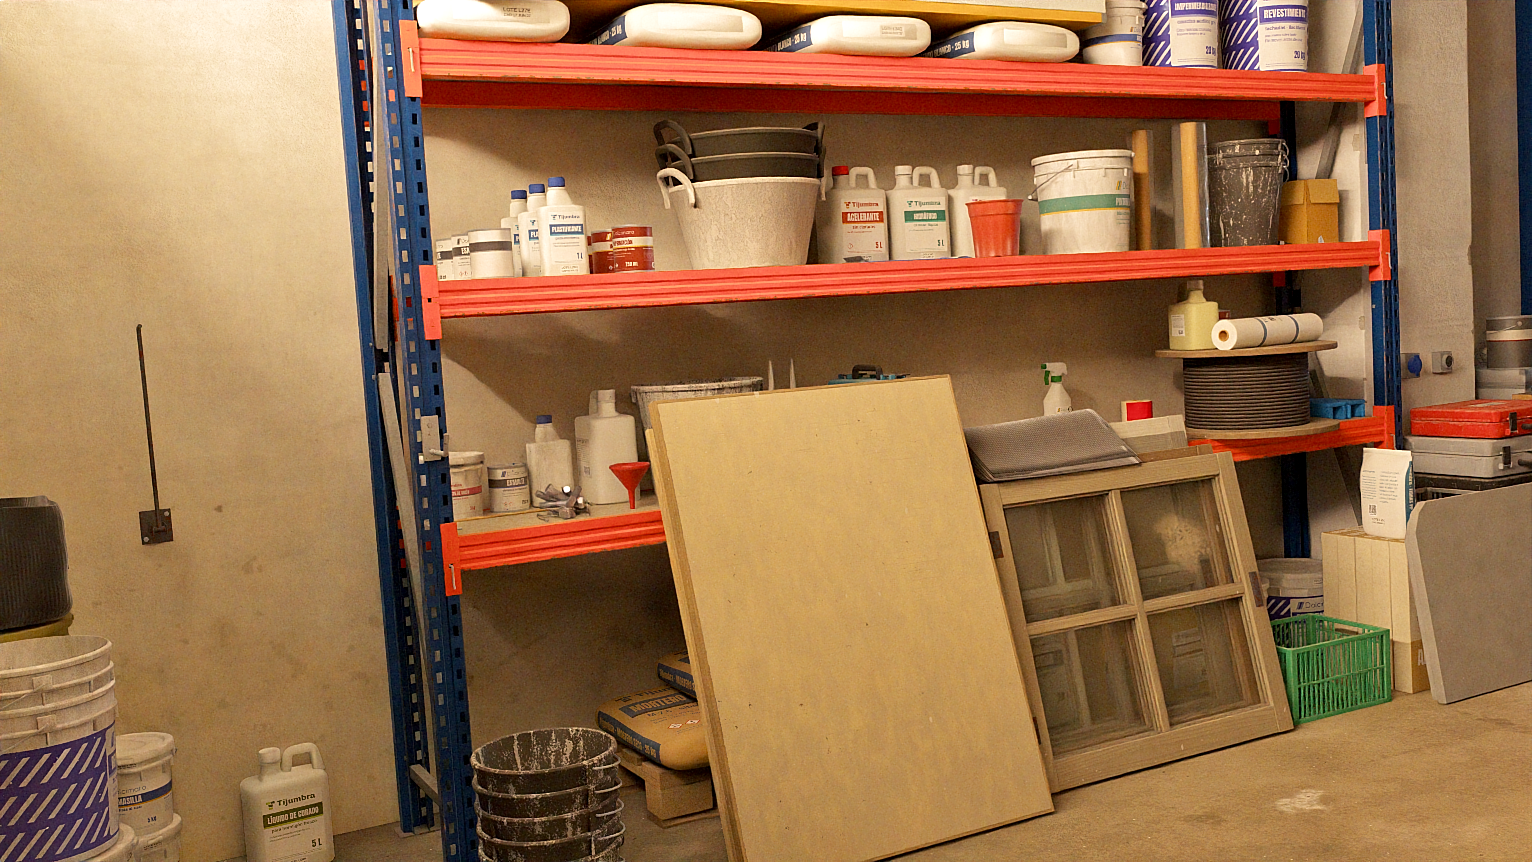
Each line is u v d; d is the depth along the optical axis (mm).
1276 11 4453
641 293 3394
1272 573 4708
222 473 3455
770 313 4160
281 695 3542
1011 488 3706
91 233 3297
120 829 2658
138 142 3337
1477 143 5656
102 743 2539
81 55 3273
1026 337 4614
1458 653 4180
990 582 3543
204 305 3420
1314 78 4455
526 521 3394
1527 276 5662
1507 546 4348
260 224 3474
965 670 3441
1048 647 4125
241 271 3457
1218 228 4532
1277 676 3979
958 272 3837
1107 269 4083
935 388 3630
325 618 3586
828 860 3150
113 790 2579
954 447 3606
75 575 3310
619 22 3388
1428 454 4707
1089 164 4122
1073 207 4152
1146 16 4309
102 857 2512
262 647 3516
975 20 3857
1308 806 3399
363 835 3603
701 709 3236
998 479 3668
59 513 2783
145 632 3387
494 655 3801
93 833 2519
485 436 3765
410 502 3419
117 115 3313
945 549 3510
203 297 3419
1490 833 3166
